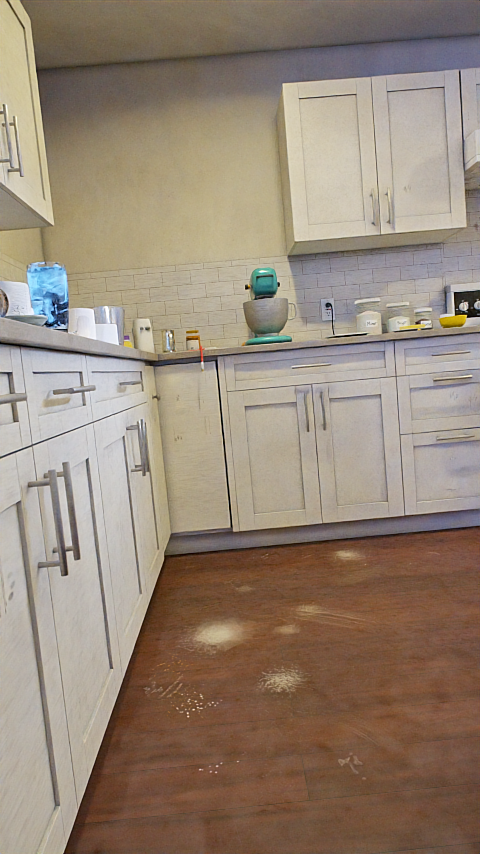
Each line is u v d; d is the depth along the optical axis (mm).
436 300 3014
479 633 1616
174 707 1389
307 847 953
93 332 1449
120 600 1396
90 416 1266
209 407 2446
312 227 2646
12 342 818
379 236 2696
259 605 1940
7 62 1725
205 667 1564
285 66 2890
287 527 2575
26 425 870
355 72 2902
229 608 1938
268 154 2928
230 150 2922
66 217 2931
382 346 2441
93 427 1285
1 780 698
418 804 1023
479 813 991
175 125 2903
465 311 2944
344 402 2467
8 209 1799
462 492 2518
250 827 1005
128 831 1020
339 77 2902
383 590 1973
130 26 2577
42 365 971
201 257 2968
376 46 2893
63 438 1053
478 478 2514
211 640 1718
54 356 1043
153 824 1031
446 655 1515
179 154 2917
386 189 2639
